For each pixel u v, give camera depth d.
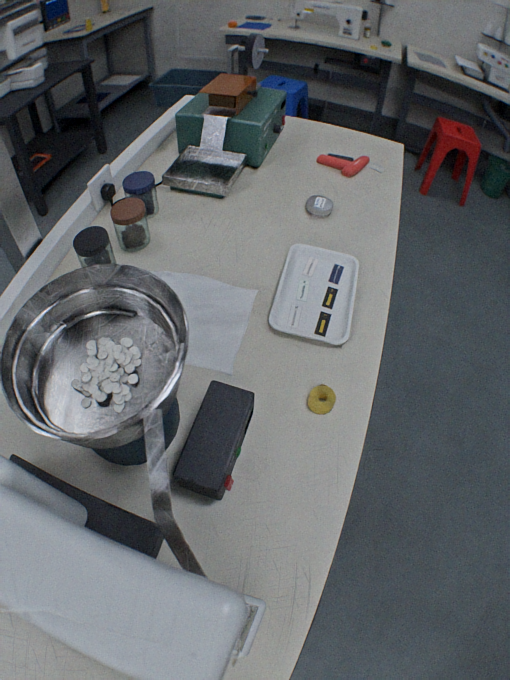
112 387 0.516
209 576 0.535
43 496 0.389
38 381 0.525
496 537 1.227
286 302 0.793
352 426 0.666
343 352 0.741
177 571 0.290
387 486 1.362
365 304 0.800
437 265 1.937
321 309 0.786
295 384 0.706
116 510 0.537
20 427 0.647
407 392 1.561
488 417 1.497
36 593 0.252
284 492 0.607
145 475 0.616
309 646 1.060
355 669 1.002
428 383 1.583
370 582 1.178
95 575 0.267
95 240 0.746
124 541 0.513
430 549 1.228
